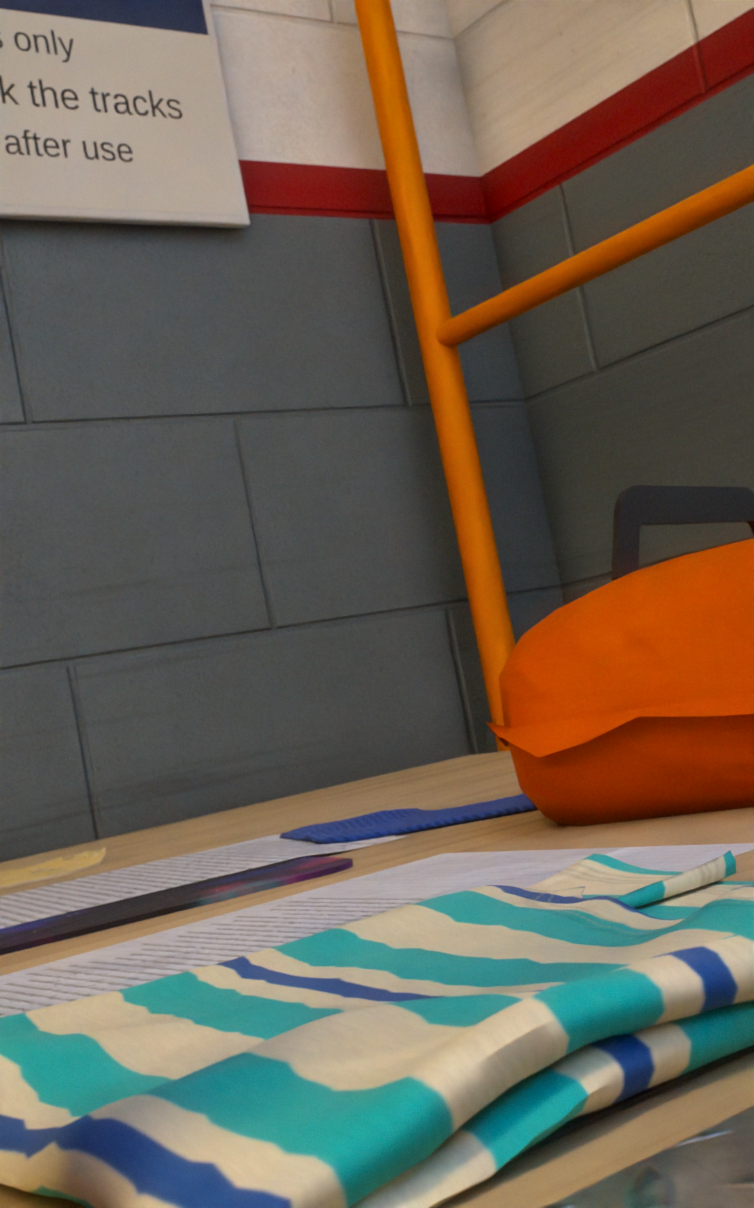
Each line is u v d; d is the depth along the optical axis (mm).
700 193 1296
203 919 659
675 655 693
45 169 1426
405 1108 241
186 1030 378
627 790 713
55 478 1397
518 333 1756
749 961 284
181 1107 268
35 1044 362
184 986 437
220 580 1481
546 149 1687
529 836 742
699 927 374
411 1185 241
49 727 1351
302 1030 298
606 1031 268
